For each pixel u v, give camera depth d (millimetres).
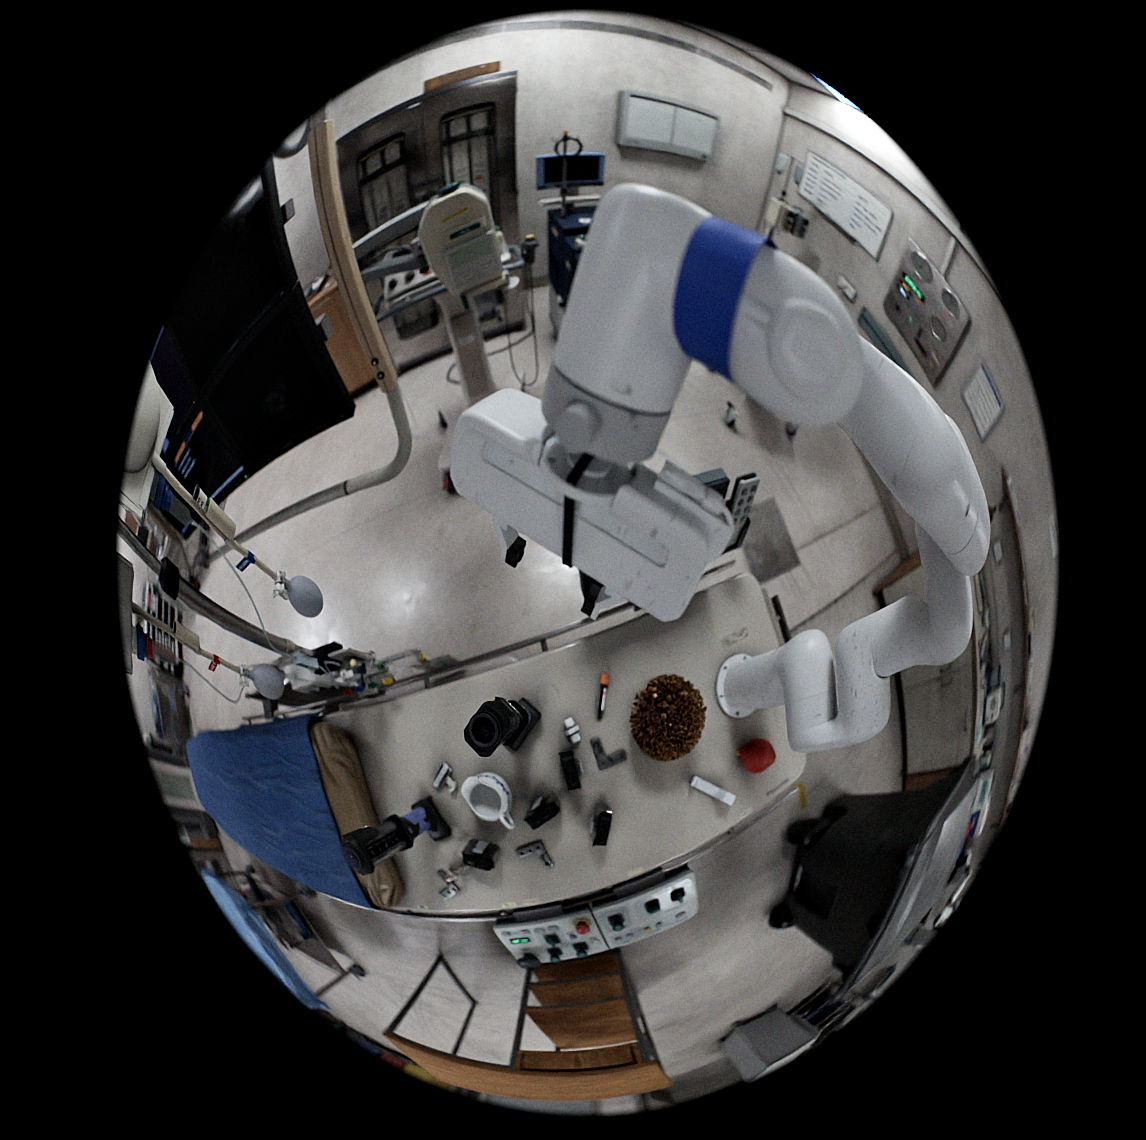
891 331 1189
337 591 1521
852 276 1290
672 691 596
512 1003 823
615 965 963
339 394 541
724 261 99
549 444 224
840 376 102
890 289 955
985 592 749
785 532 1742
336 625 1467
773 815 1290
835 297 90
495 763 647
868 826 735
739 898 1137
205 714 1005
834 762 1360
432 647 1481
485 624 1528
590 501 208
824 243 1356
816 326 96
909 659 266
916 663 258
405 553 1605
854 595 1656
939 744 883
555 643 1521
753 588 786
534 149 1155
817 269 1609
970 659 698
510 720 374
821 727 391
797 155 828
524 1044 575
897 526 1749
